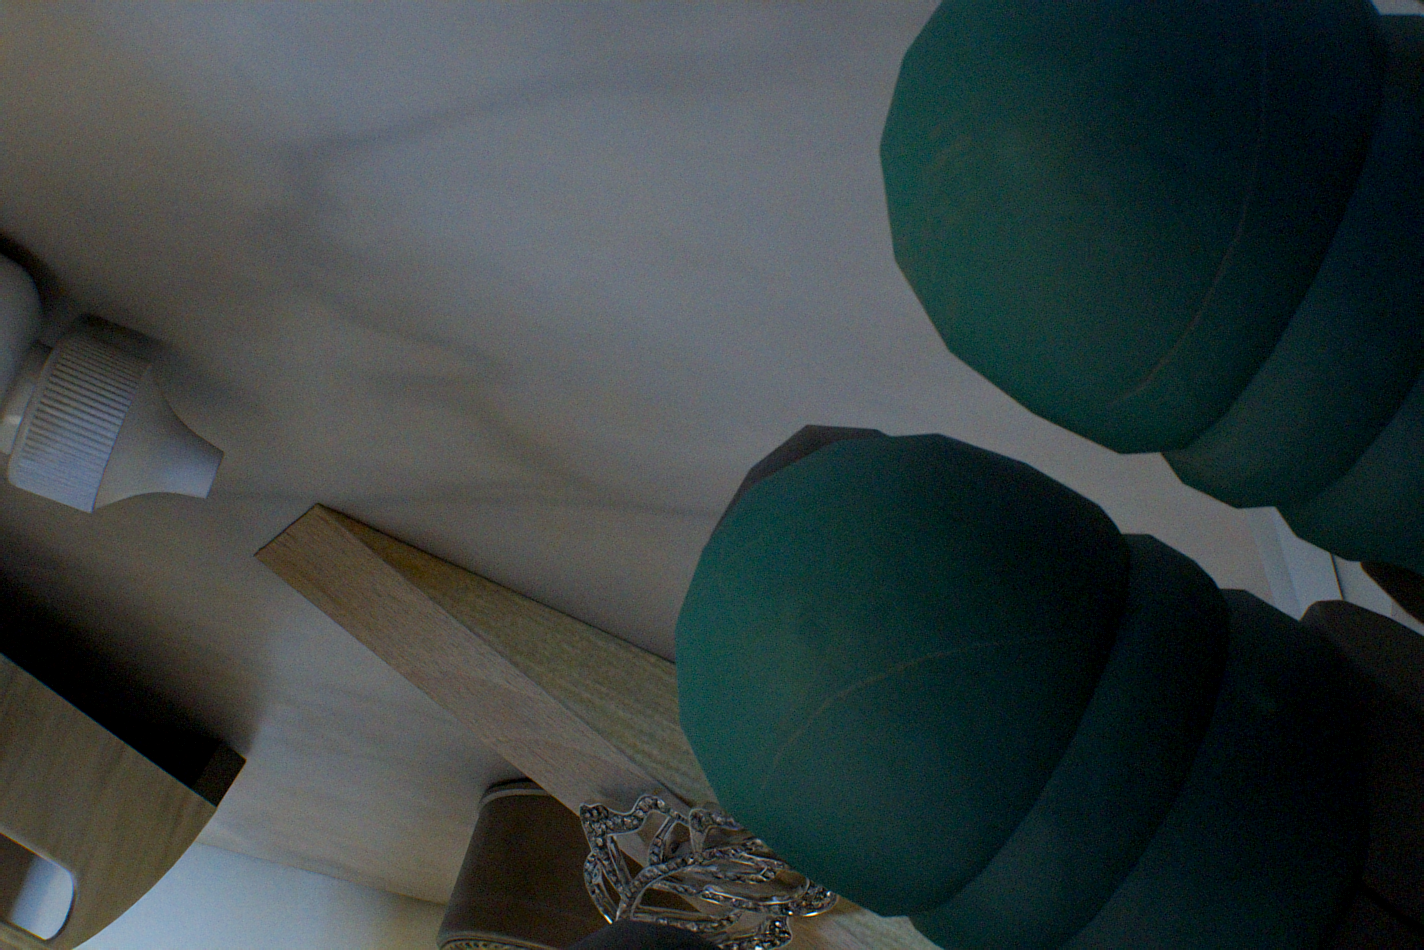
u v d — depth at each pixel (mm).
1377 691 63
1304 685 63
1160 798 61
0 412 262
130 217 238
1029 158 51
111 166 227
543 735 337
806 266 201
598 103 185
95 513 354
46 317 276
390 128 201
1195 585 64
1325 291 51
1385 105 51
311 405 275
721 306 214
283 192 220
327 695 423
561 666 322
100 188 233
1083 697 61
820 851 63
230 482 316
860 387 221
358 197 216
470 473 280
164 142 218
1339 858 61
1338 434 52
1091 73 50
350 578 328
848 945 338
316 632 380
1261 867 61
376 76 192
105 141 222
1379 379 51
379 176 210
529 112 190
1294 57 50
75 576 399
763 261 203
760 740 62
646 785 329
